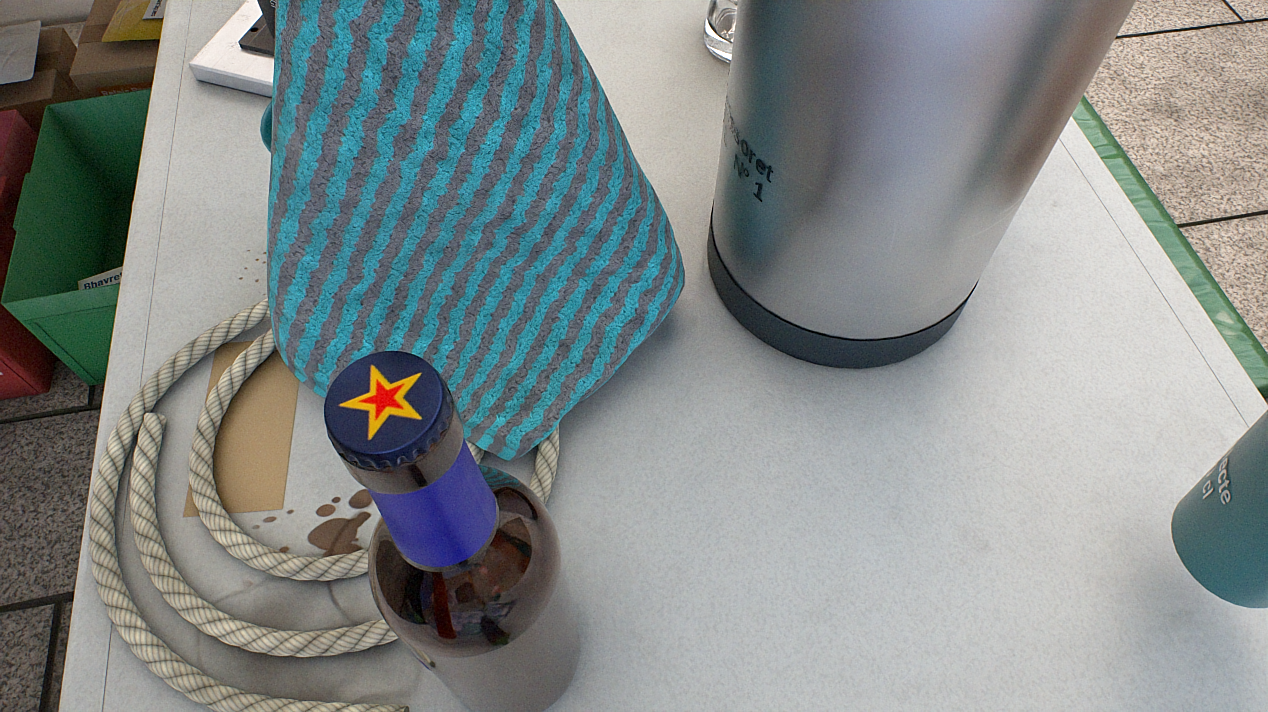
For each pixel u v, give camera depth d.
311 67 0.304
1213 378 0.446
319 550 0.394
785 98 0.327
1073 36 0.276
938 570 0.390
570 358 0.420
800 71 0.313
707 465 0.418
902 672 0.365
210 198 0.512
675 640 0.372
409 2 0.285
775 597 0.383
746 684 0.363
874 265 0.372
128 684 0.361
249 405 0.435
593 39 0.593
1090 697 0.359
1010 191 0.347
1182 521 0.347
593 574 0.388
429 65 0.303
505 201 0.363
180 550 0.393
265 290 0.474
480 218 0.370
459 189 0.352
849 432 0.428
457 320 0.417
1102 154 1.550
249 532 0.398
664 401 0.437
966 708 0.357
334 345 0.398
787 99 0.327
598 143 0.359
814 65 0.305
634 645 0.371
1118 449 0.423
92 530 0.387
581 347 0.421
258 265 0.484
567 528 0.400
